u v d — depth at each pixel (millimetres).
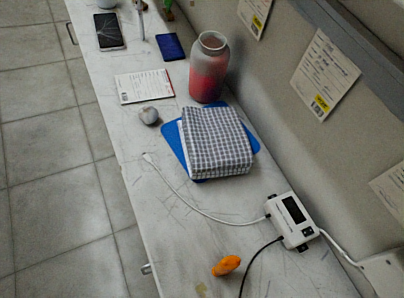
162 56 813
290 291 527
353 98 419
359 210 475
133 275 1322
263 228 584
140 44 838
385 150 396
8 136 1630
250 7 574
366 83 385
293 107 553
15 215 1407
